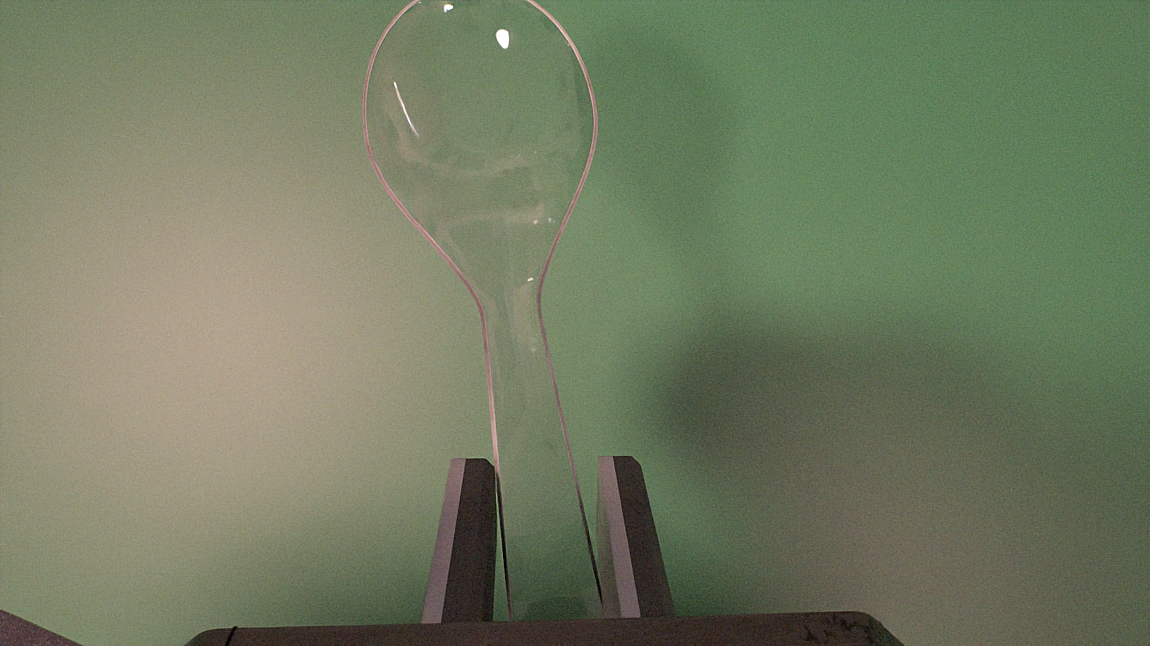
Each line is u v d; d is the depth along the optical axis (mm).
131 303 326
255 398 332
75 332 326
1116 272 347
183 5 318
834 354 344
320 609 341
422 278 332
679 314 339
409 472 338
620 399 340
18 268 323
